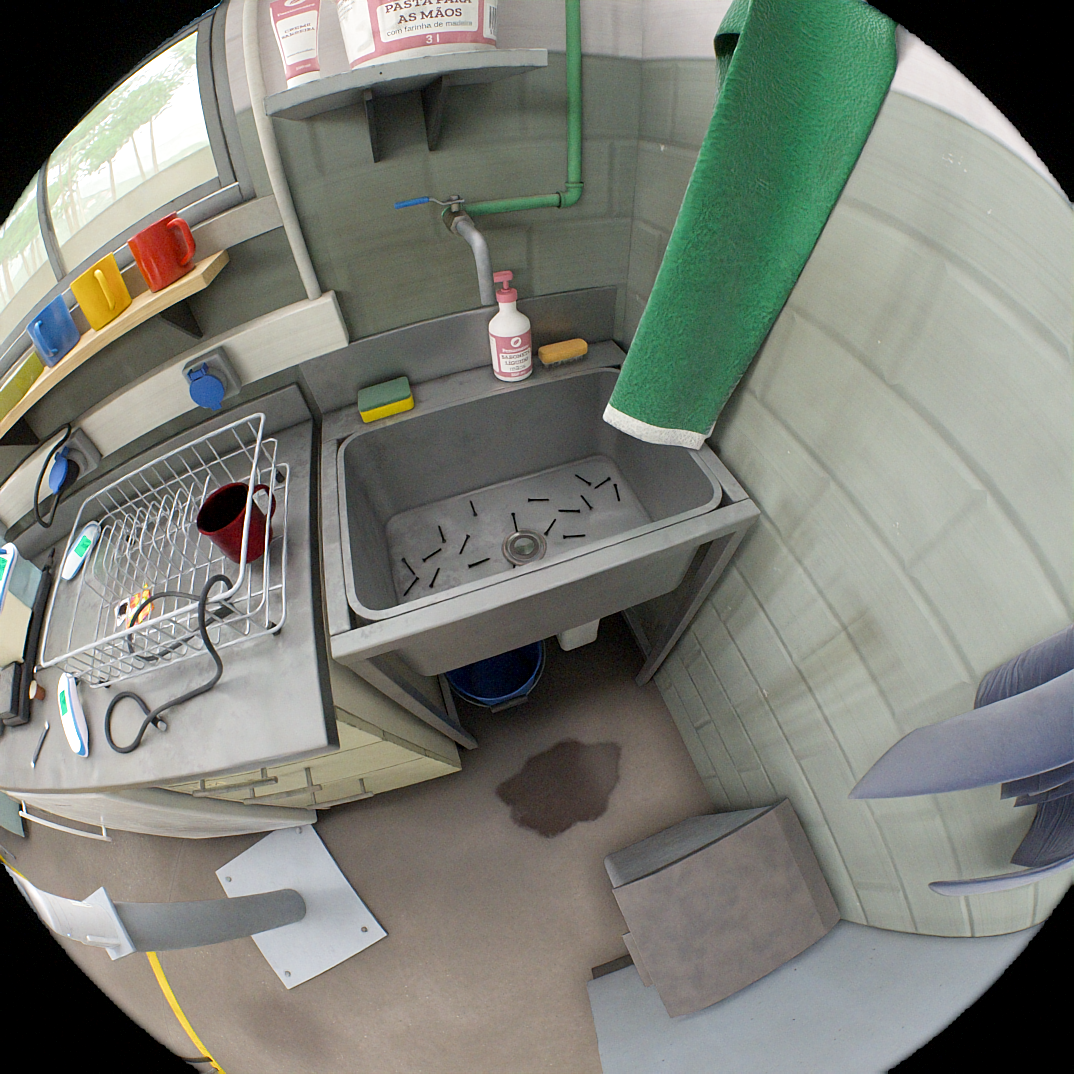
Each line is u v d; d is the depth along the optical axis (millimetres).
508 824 1071
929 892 308
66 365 310
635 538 534
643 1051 364
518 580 504
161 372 474
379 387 690
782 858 554
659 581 689
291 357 571
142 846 882
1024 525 212
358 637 465
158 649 424
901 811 390
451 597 494
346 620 478
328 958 784
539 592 497
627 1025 469
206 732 390
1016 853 152
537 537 814
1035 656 184
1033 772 110
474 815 1086
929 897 305
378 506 797
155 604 488
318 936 824
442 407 696
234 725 398
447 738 1042
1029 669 186
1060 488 168
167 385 494
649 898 544
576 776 1148
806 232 328
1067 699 112
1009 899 153
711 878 552
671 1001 432
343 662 467
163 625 469
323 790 801
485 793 1124
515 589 497
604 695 1287
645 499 825
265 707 413
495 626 600
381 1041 629
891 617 395
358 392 687
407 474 782
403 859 1004
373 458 720
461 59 227
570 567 512
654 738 1202
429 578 771
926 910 303
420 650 579
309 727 403
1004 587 242
